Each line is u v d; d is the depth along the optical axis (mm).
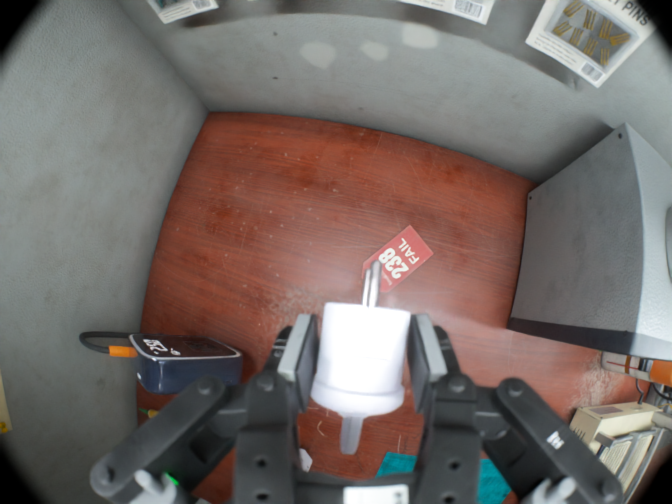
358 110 324
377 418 301
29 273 135
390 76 242
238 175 363
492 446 59
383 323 99
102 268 262
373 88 271
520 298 278
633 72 69
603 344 114
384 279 322
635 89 79
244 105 366
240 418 68
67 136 152
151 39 196
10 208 99
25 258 128
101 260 258
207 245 354
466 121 271
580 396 260
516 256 310
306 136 360
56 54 85
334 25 185
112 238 273
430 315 313
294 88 304
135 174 286
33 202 130
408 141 345
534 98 181
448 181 332
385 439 295
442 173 334
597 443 171
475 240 319
